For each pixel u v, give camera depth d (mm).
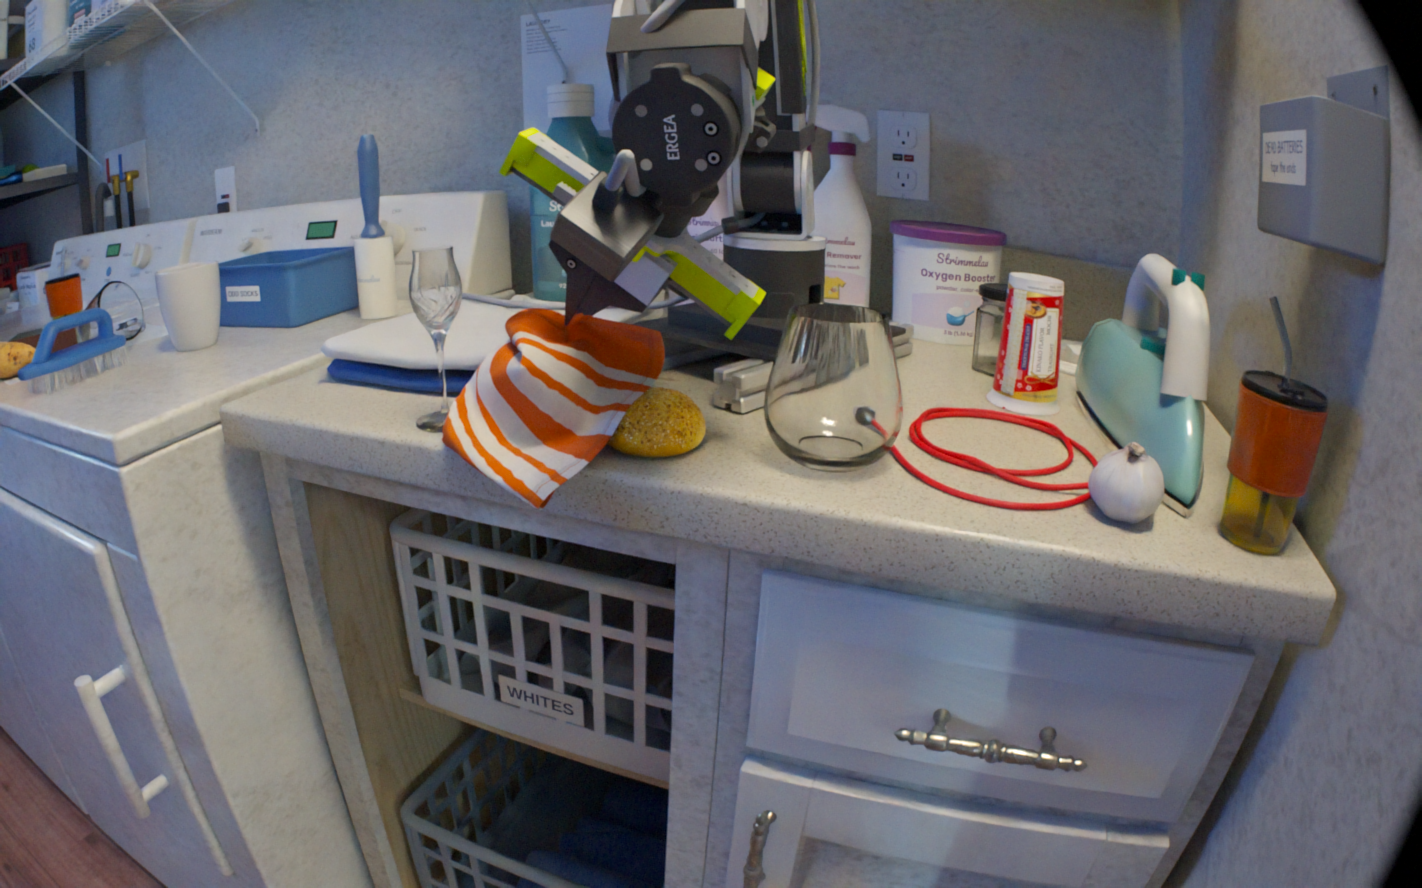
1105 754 417
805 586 494
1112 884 440
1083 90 757
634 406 520
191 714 705
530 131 485
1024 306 571
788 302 670
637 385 537
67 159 1740
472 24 1099
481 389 550
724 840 620
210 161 1462
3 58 1420
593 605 737
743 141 394
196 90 1417
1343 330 331
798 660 503
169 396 695
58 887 1072
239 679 757
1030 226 856
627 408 518
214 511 708
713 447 538
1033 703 433
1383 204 253
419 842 912
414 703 976
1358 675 266
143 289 1391
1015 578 401
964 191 882
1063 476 472
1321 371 367
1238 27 463
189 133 1467
